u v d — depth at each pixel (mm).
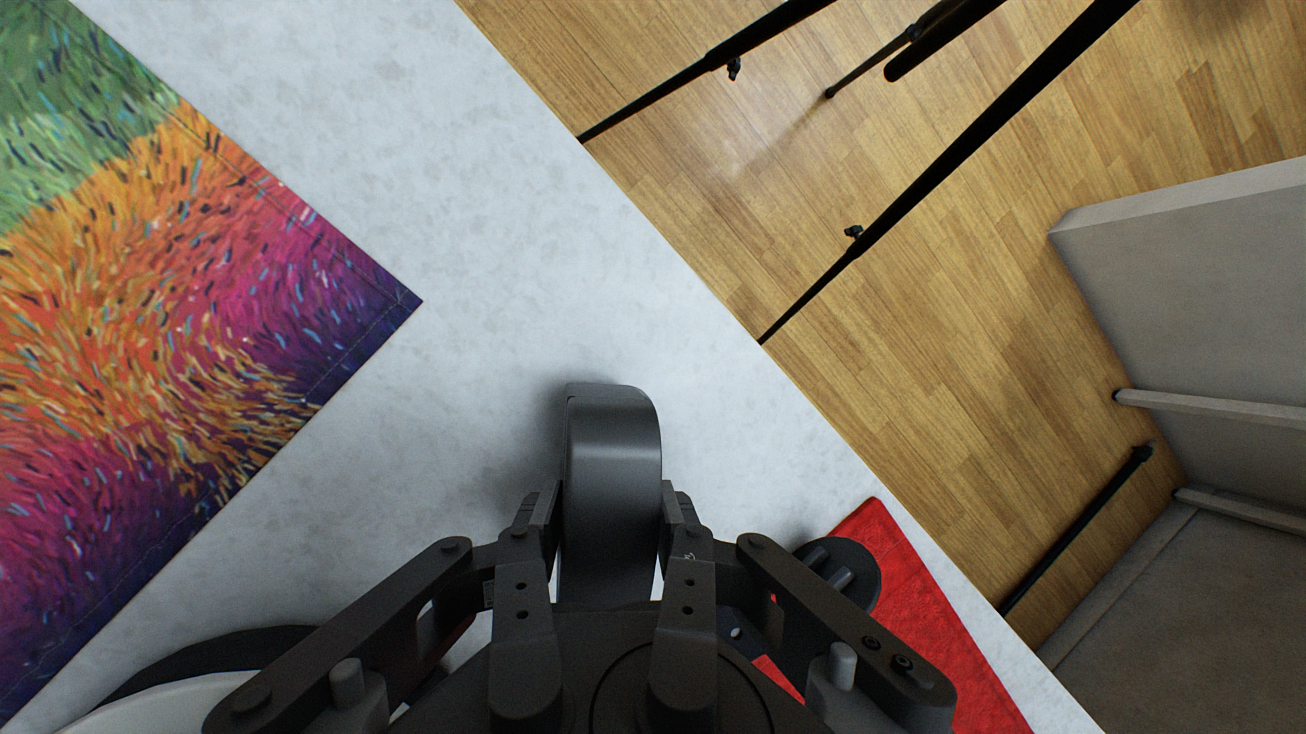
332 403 190
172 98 161
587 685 74
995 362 1197
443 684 74
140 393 174
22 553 174
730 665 79
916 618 279
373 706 76
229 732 64
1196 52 1169
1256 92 1236
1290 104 1271
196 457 182
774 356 1052
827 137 990
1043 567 1325
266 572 196
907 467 1192
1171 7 1128
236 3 161
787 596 100
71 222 161
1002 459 1260
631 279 209
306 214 176
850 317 1078
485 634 223
